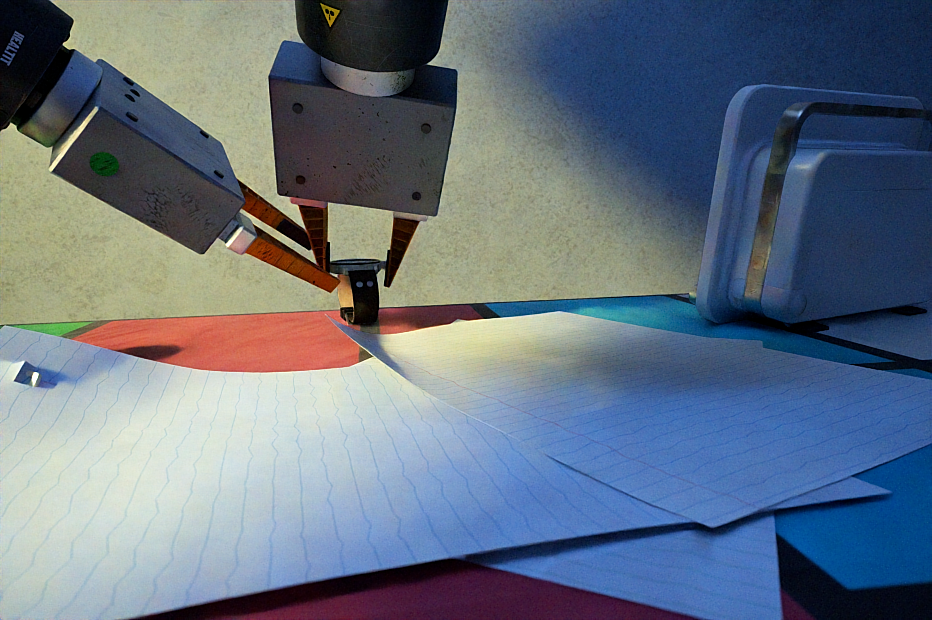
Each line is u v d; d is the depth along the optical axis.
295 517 0.178
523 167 0.786
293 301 0.780
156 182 0.342
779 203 0.397
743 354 0.355
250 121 0.740
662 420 0.245
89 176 0.327
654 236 0.821
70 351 0.294
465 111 0.767
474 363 0.345
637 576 0.147
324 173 0.400
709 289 0.434
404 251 0.473
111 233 0.743
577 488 0.191
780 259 0.399
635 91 0.787
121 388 0.282
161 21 0.713
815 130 0.439
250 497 0.191
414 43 0.326
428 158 0.391
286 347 0.407
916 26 0.816
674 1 0.775
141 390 0.286
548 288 0.815
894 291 0.456
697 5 0.779
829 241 0.403
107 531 0.175
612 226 0.812
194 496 0.193
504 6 0.753
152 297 0.760
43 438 0.238
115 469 0.211
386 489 0.193
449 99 0.367
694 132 0.805
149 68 0.719
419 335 0.429
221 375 0.323
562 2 0.760
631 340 0.398
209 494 0.194
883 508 0.179
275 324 0.493
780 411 0.259
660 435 0.230
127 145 0.327
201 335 0.455
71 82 0.331
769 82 0.805
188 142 0.380
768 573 0.148
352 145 0.384
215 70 0.727
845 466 0.204
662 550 0.158
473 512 0.177
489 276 0.803
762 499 0.179
